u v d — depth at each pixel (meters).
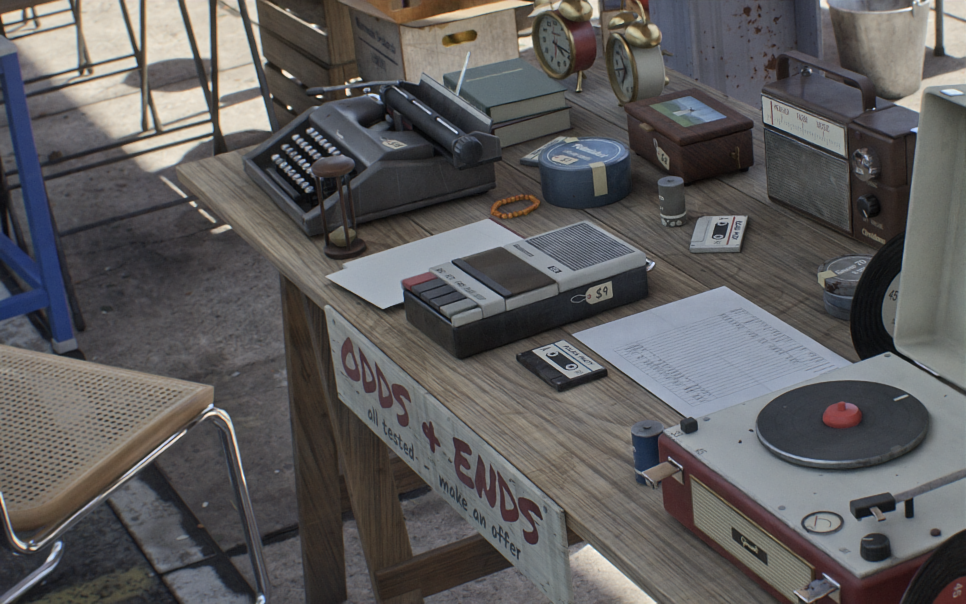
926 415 1.964
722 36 3.691
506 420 2.262
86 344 4.346
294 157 2.910
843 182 2.600
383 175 2.783
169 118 5.659
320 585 3.303
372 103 2.998
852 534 1.804
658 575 1.951
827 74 5.528
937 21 5.558
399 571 2.957
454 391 2.336
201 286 4.579
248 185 2.986
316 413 3.103
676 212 2.706
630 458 2.163
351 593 3.373
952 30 5.791
